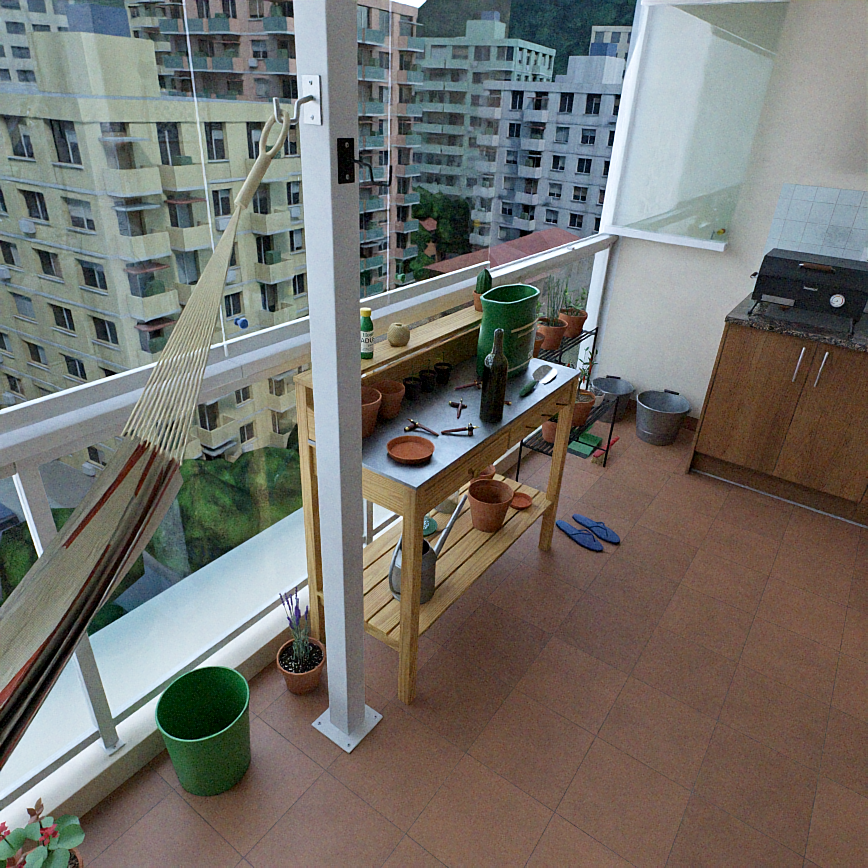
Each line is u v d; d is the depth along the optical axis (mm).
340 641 1757
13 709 973
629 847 1687
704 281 3556
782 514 3138
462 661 2219
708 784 1856
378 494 1763
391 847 1658
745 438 3187
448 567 2259
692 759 1925
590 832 1717
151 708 1879
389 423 1949
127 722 1834
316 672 2009
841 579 2715
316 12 1061
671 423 3619
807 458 3048
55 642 977
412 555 1754
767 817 1777
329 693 1904
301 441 1863
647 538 2908
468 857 1645
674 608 2507
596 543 2832
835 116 2954
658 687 2159
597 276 3911
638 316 3850
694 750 1953
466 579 2207
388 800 1768
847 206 3045
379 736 1944
